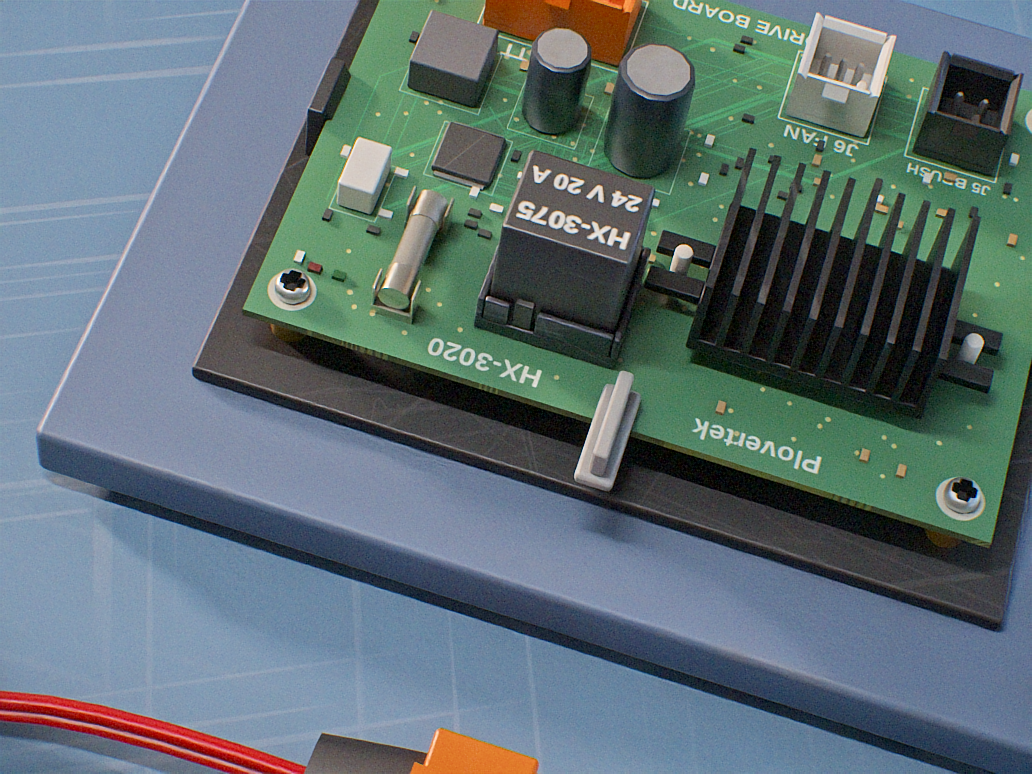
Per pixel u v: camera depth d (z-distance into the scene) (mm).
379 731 375
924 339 384
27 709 364
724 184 405
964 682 375
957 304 371
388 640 384
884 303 387
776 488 386
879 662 375
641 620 375
